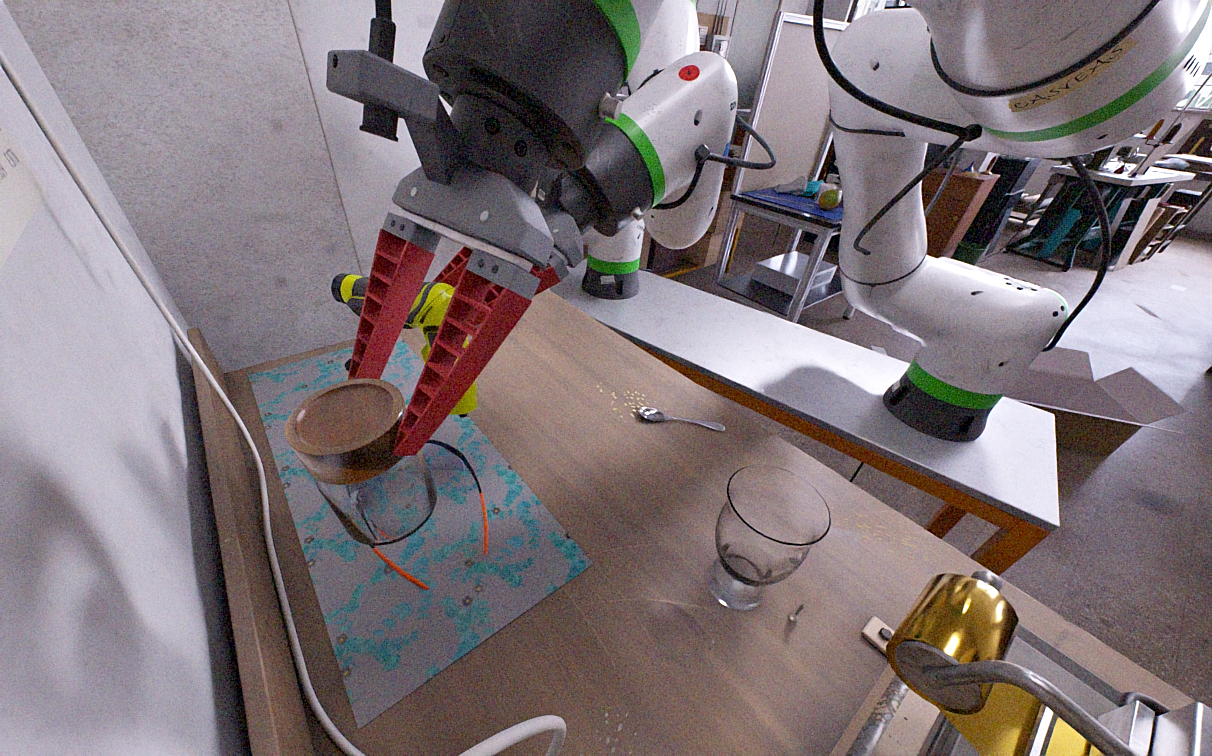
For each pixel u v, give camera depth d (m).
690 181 0.490
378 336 0.282
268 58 0.722
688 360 0.901
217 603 0.395
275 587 0.455
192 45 0.665
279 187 0.817
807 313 2.953
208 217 0.777
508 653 0.416
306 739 0.343
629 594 0.468
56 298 0.342
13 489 0.210
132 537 0.299
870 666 0.422
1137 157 4.078
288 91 0.757
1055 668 0.330
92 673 0.209
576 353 0.842
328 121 0.811
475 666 0.406
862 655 0.430
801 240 4.213
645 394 0.749
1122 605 1.391
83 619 0.219
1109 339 2.863
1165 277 3.875
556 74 0.207
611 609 0.454
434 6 0.821
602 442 0.651
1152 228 3.940
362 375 0.286
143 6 0.619
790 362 0.913
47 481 0.237
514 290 0.219
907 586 0.491
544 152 0.246
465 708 0.380
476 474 0.588
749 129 0.599
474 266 0.231
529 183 0.247
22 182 0.367
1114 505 1.723
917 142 0.529
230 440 0.553
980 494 0.654
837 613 0.462
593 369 0.802
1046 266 3.955
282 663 0.367
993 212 3.728
